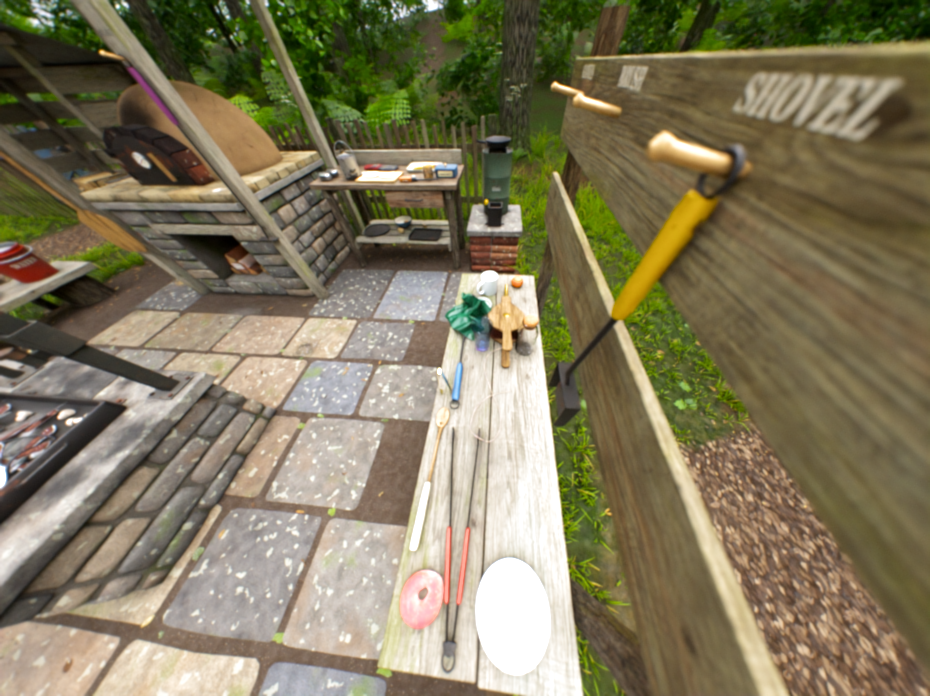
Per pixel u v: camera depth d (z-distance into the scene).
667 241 0.213
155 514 0.919
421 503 0.579
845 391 0.118
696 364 1.562
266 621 0.878
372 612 0.886
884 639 0.817
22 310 2.097
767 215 0.156
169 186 1.518
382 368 1.599
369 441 1.290
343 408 1.418
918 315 0.099
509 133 4.291
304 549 1.007
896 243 0.105
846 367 0.118
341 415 1.391
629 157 0.331
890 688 0.755
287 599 0.913
